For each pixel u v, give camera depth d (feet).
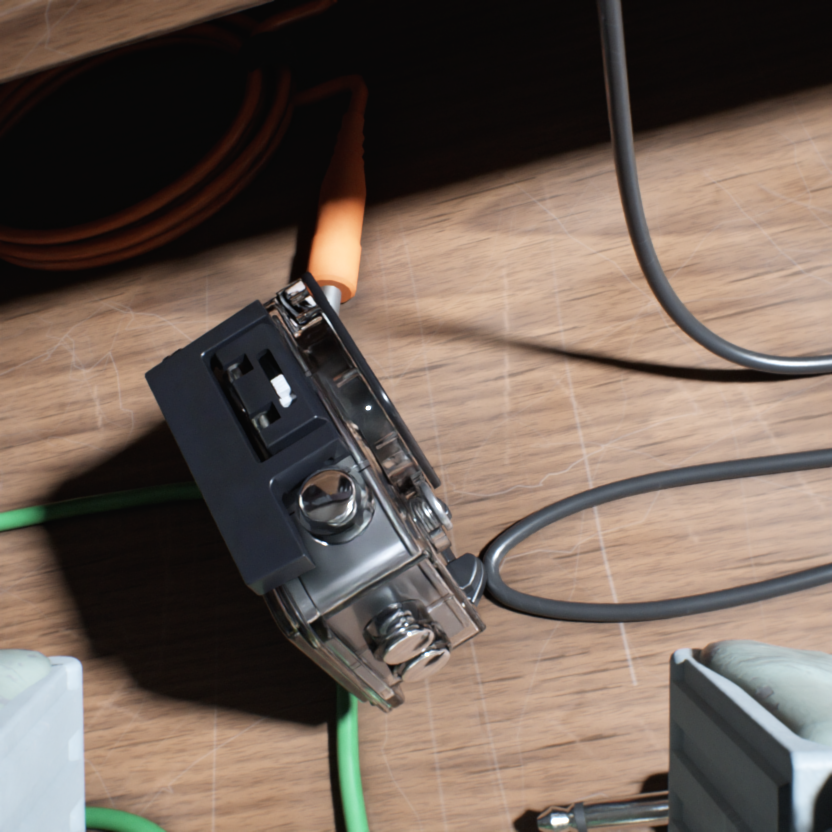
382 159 1.163
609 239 1.052
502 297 1.055
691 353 0.981
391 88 1.201
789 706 0.286
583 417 0.982
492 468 0.983
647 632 0.889
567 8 1.185
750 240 1.013
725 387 0.960
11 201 1.275
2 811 0.270
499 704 0.895
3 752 0.278
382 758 0.900
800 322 0.967
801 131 1.048
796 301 0.977
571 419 0.984
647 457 0.951
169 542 1.035
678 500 0.928
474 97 1.166
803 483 0.908
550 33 1.177
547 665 0.898
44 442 1.120
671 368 0.980
